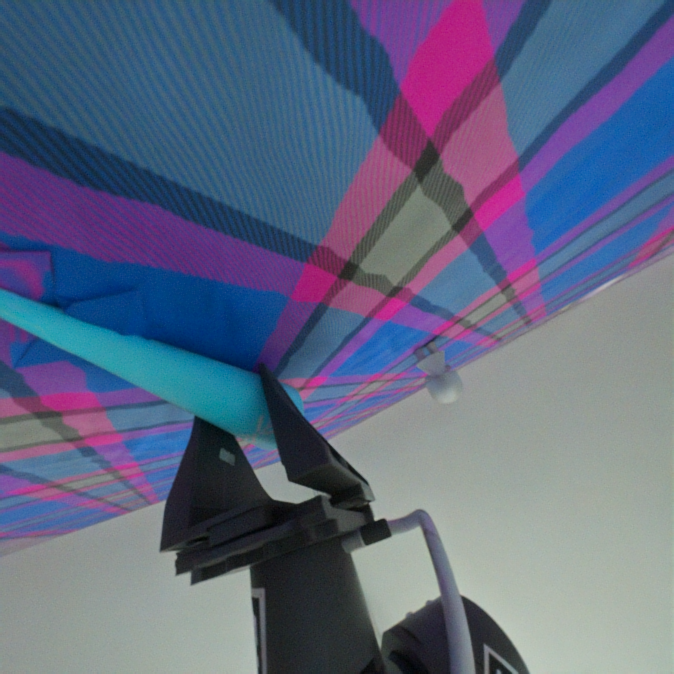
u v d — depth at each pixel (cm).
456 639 7.0
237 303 9.1
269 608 8.9
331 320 12.9
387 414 64.8
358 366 21.9
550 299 25.3
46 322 5.9
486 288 16.5
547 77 5.8
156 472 30.0
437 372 22.7
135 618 53.5
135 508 56.1
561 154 8.1
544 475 40.2
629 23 5.3
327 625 8.5
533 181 8.8
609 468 33.9
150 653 52.7
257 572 9.9
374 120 5.4
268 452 54.2
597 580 37.0
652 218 15.8
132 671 50.0
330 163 5.9
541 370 38.0
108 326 7.0
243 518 8.9
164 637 55.1
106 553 55.0
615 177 10.4
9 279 5.3
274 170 5.6
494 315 23.0
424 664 9.3
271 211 6.4
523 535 44.3
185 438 21.8
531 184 8.9
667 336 28.0
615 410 32.5
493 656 9.8
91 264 5.8
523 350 39.4
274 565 9.6
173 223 5.8
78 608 49.1
